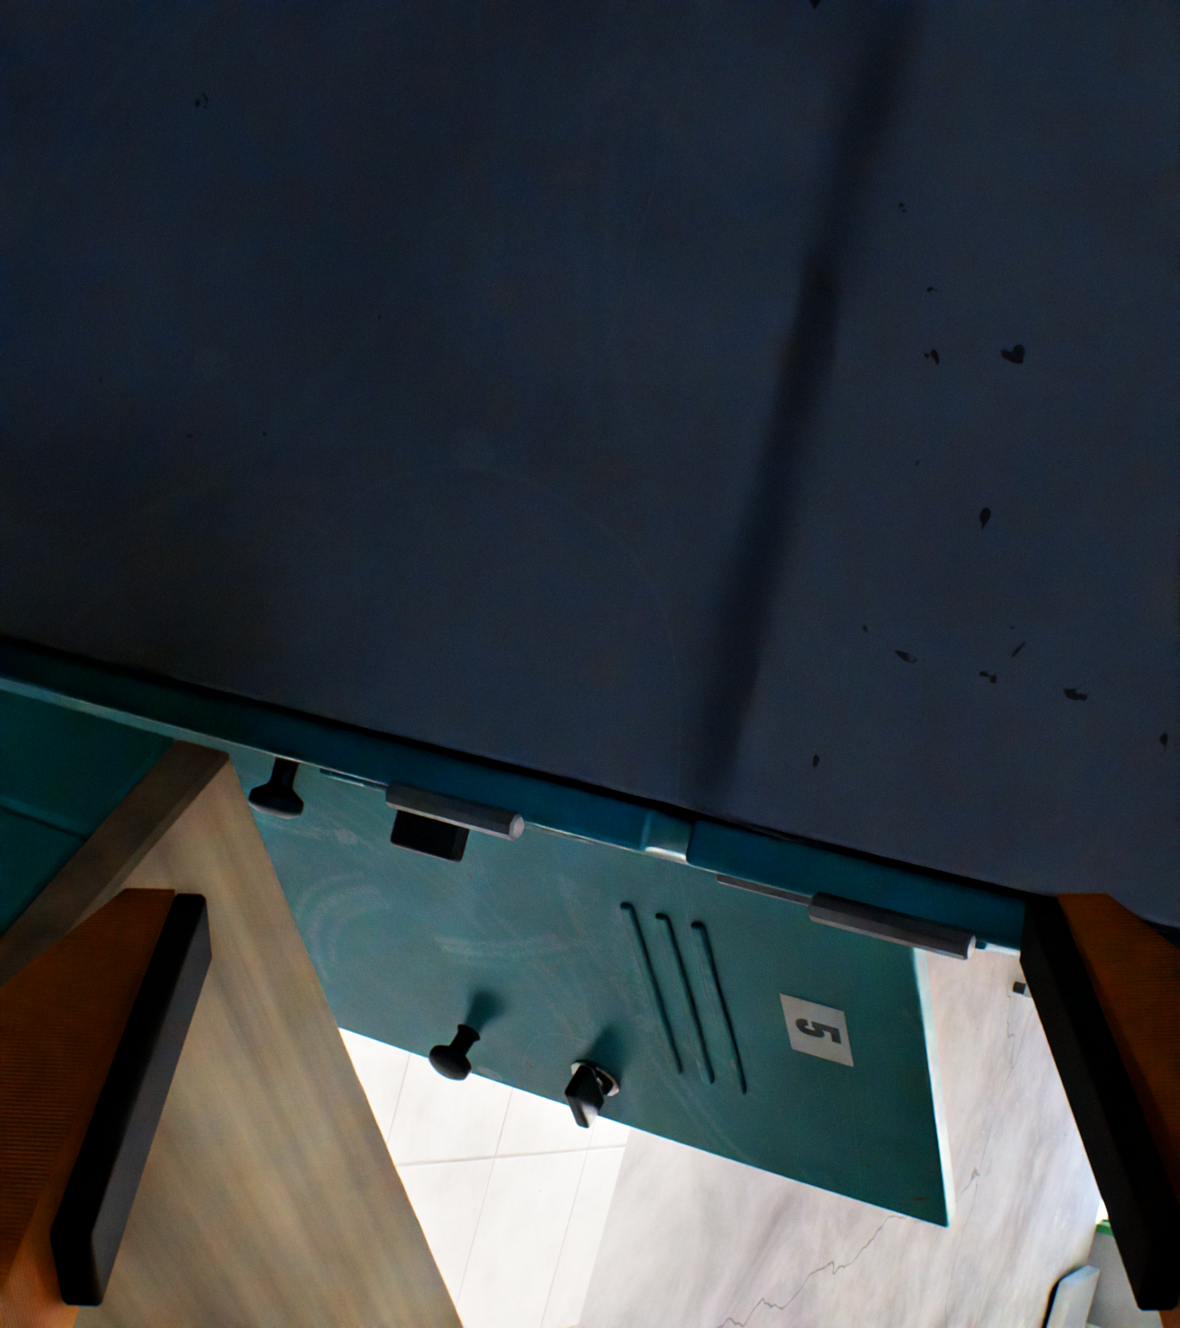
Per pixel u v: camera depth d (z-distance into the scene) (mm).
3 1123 91
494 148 659
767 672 580
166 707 681
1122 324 551
